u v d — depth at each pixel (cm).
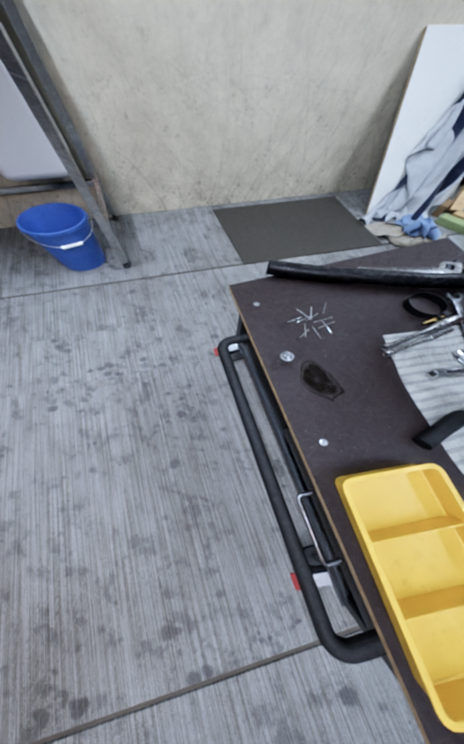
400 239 131.1
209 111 100.3
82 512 69.3
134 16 74.4
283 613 60.3
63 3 69.7
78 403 84.3
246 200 143.8
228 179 129.3
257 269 117.8
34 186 109.1
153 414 83.1
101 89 87.6
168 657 56.3
